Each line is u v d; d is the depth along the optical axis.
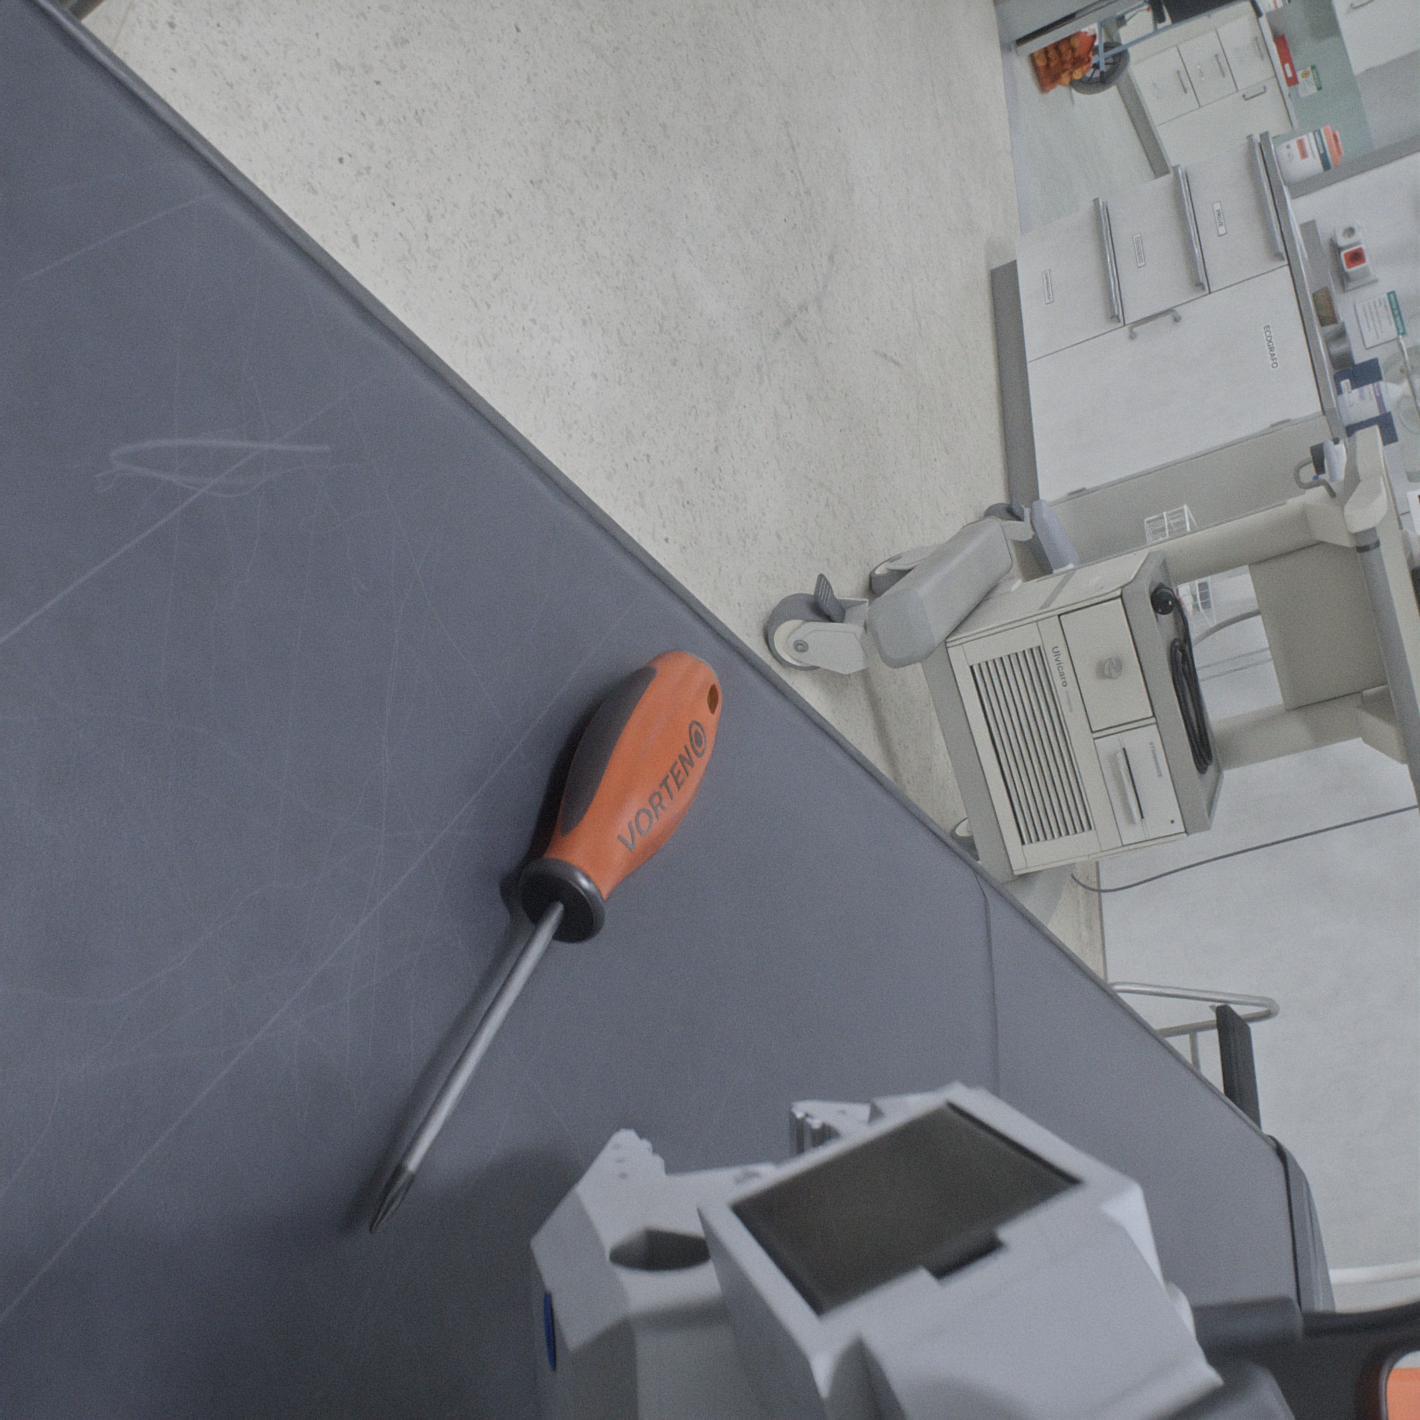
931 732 2.871
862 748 2.555
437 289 1.740
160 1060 0.193
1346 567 2.239
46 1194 0.172
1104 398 3.625
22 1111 0.172
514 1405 0.238
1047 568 3.875
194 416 0.224
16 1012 0.175
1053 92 5.791
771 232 2.721
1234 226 3.600
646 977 0.302
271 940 0.216
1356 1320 0.157
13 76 0.205
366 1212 0.219
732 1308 0.129
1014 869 2.349
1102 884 3.514
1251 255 3.531
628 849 0.270
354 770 0.240
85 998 0.184
